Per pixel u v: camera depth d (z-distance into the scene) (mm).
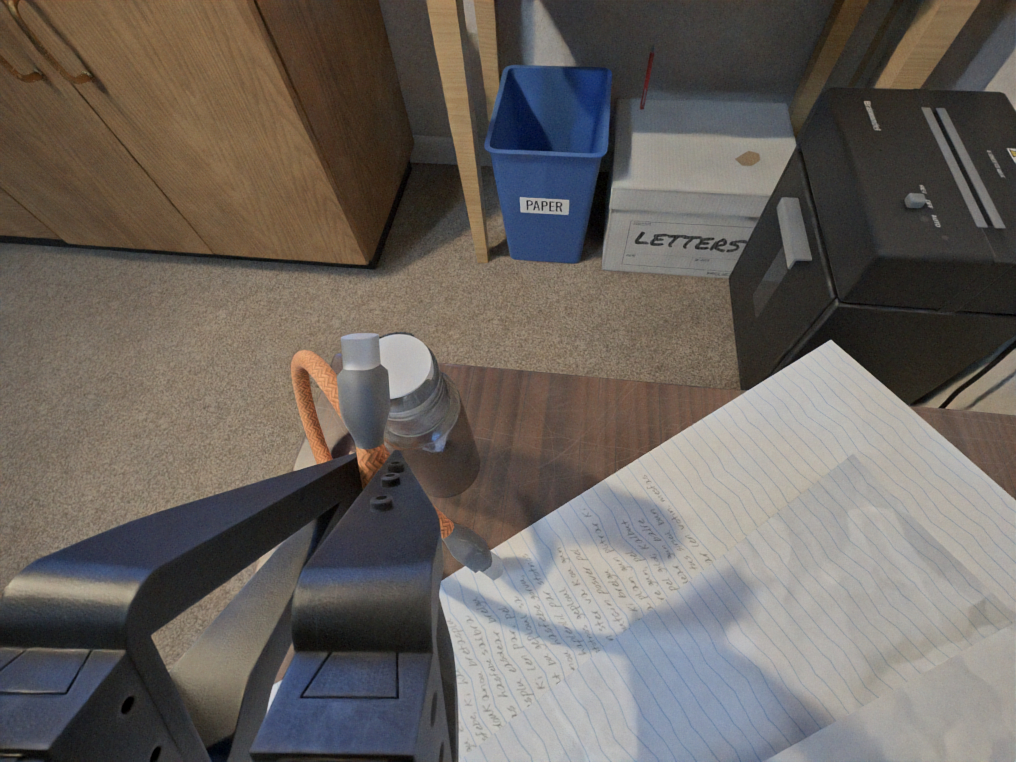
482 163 1452
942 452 233
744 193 979
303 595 66
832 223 697
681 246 1129
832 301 684
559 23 1110
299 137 883
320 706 59
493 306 1191
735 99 1206
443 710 73
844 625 198
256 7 715
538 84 1129
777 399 250
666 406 252
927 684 181
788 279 820
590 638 200
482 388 262
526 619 205
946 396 814
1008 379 703
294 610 65
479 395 260
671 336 1125
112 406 1097
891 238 590
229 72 791
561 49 1158
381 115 1170
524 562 216
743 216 1032
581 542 219
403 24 1155
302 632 65
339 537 80
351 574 68
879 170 651
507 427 250
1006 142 668
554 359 1108
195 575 78
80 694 61
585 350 1116
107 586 68
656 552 216
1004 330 667
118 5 722
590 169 973
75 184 1065
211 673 93
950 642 194
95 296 1265
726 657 194
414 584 67
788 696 187
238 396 1095
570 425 249
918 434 238
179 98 845
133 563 72
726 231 1074
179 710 76
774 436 241
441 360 1120
